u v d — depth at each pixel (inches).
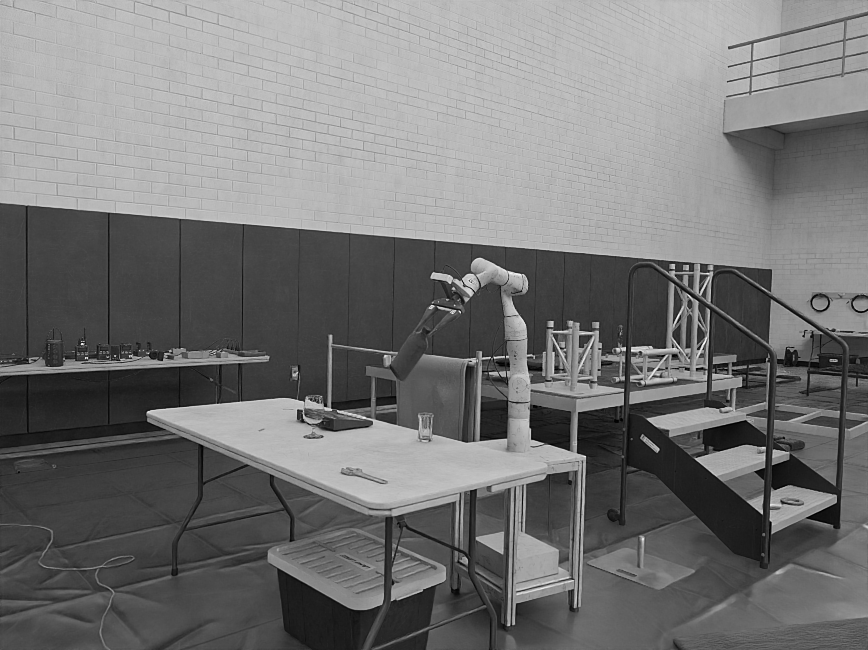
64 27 227.50
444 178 338.19
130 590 121.09
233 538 147.21
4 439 222.07
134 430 248.27
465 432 195.40
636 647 105.52
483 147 354.24
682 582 129.92
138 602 116.59
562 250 399.56
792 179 560.97
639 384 221.18
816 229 548.23
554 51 386.01
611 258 426.91
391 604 95.94
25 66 220.88
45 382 227.17
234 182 268.36
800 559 142.79
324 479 86.41
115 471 197.57
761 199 559.42
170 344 253.15
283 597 106.49
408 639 99.30
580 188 407.34
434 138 332.74
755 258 557.96
